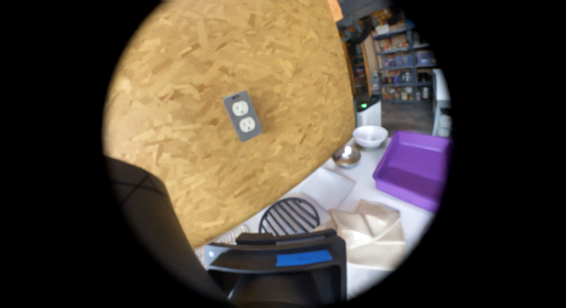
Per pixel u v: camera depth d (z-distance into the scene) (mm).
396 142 384
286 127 373
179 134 232
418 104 1862
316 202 328
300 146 416
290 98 361
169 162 228
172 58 192
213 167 285
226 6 215
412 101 1997
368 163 383
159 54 175
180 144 237
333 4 371
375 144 397
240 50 263
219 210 309
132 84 157
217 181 295
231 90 274
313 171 478
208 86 246
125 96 153
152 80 180
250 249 64
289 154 398
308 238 78
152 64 172
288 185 423
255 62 288
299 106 383
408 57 1671
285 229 284
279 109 349
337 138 523
